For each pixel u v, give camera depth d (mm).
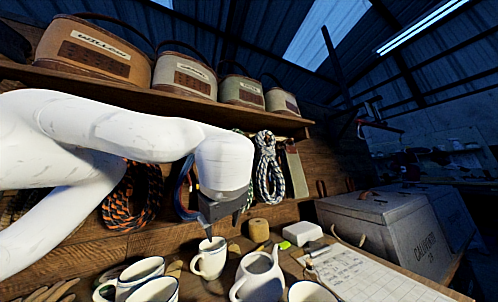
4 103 121
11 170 122
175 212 431
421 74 2184
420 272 452
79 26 347
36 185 147
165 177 553
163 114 481
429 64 2094
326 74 2895
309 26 2015
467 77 1765
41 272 365
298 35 2104
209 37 1948
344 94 1656
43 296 315
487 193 1344
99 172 200
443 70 1975
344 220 564
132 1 1519
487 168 1614
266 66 2505
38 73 274
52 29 321
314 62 2586
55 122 126
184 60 463
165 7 1569
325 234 581
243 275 303
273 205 738
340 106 3364
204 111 473
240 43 2037
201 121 560
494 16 1648
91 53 343
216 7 1670
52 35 316
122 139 127
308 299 243
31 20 507
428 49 2110
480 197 1656
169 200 538
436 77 2029
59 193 209
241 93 524
